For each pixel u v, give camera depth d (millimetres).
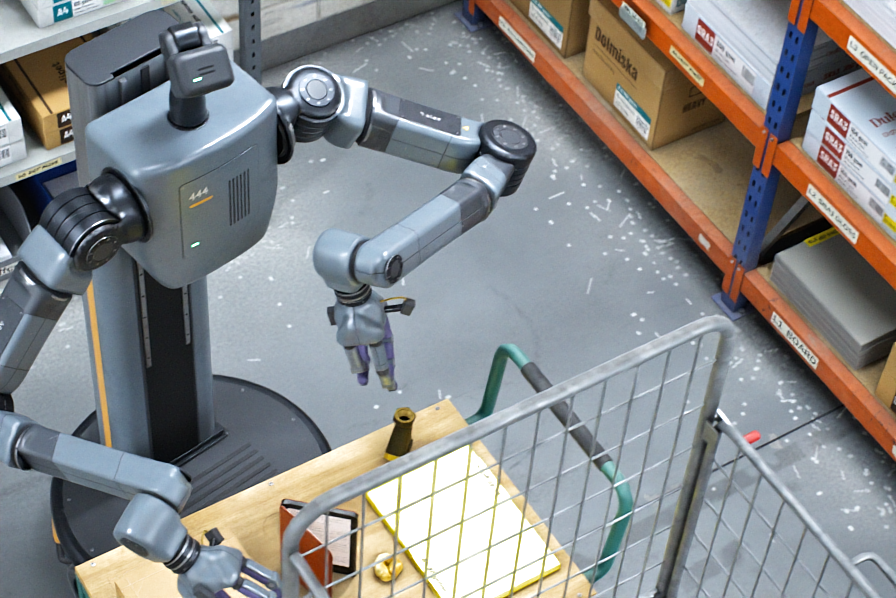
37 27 4107
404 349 4643
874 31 3945
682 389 4612
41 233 3126
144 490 2977
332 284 3181
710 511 4388
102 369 3763
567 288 4797
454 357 4636
